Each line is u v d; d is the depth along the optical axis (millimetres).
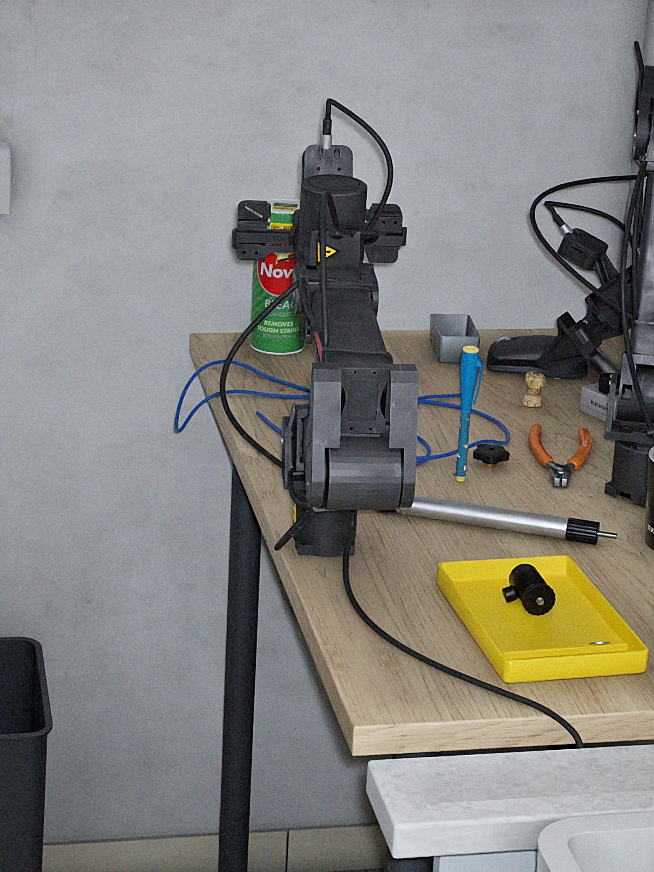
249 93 2574
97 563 2769
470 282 2724
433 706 1668
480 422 2294
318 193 1878
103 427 2699
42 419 2678
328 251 1889
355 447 1657
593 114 2672
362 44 2579
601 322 2384
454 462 2176
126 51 2525
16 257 2593
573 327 2356
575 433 2276
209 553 2795
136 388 2688
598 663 1724
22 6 2480
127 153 2572
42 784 2553
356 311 1779
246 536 2570
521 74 2633
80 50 2513
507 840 1518
